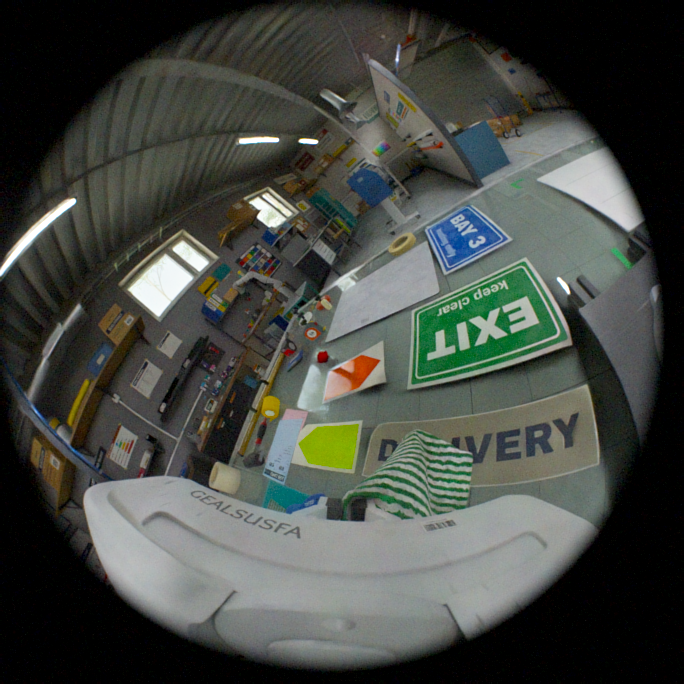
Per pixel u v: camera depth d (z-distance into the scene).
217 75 0.603
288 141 4.086
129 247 1.891
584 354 0.115
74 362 1.031
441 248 0.507
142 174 1.243
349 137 4.819
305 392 0.665
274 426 0.683
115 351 1.338
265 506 0.414
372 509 0.085
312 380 0.678
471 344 0.290
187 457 1.794
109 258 1.614
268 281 2.489
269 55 0.753
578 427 0.085
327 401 0.523
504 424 0.178
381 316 0.565
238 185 3.555
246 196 3.989
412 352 0.401
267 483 0.495
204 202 3.105
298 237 4.166
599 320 0.082
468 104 2.341
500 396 0.215
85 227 0.886
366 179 2.574
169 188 2.056
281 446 0.549
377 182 2.568
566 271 0.172
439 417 0.281
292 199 5.256
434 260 0.531
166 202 2.268
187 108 0.909
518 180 0.331
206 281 2.760
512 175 0.363
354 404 0.459
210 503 0.058
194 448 1.910
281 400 0.768
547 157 0.212
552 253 0.207
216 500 0.062
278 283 2.471
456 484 0.175
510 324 0.238
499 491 0.135
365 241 4.403
